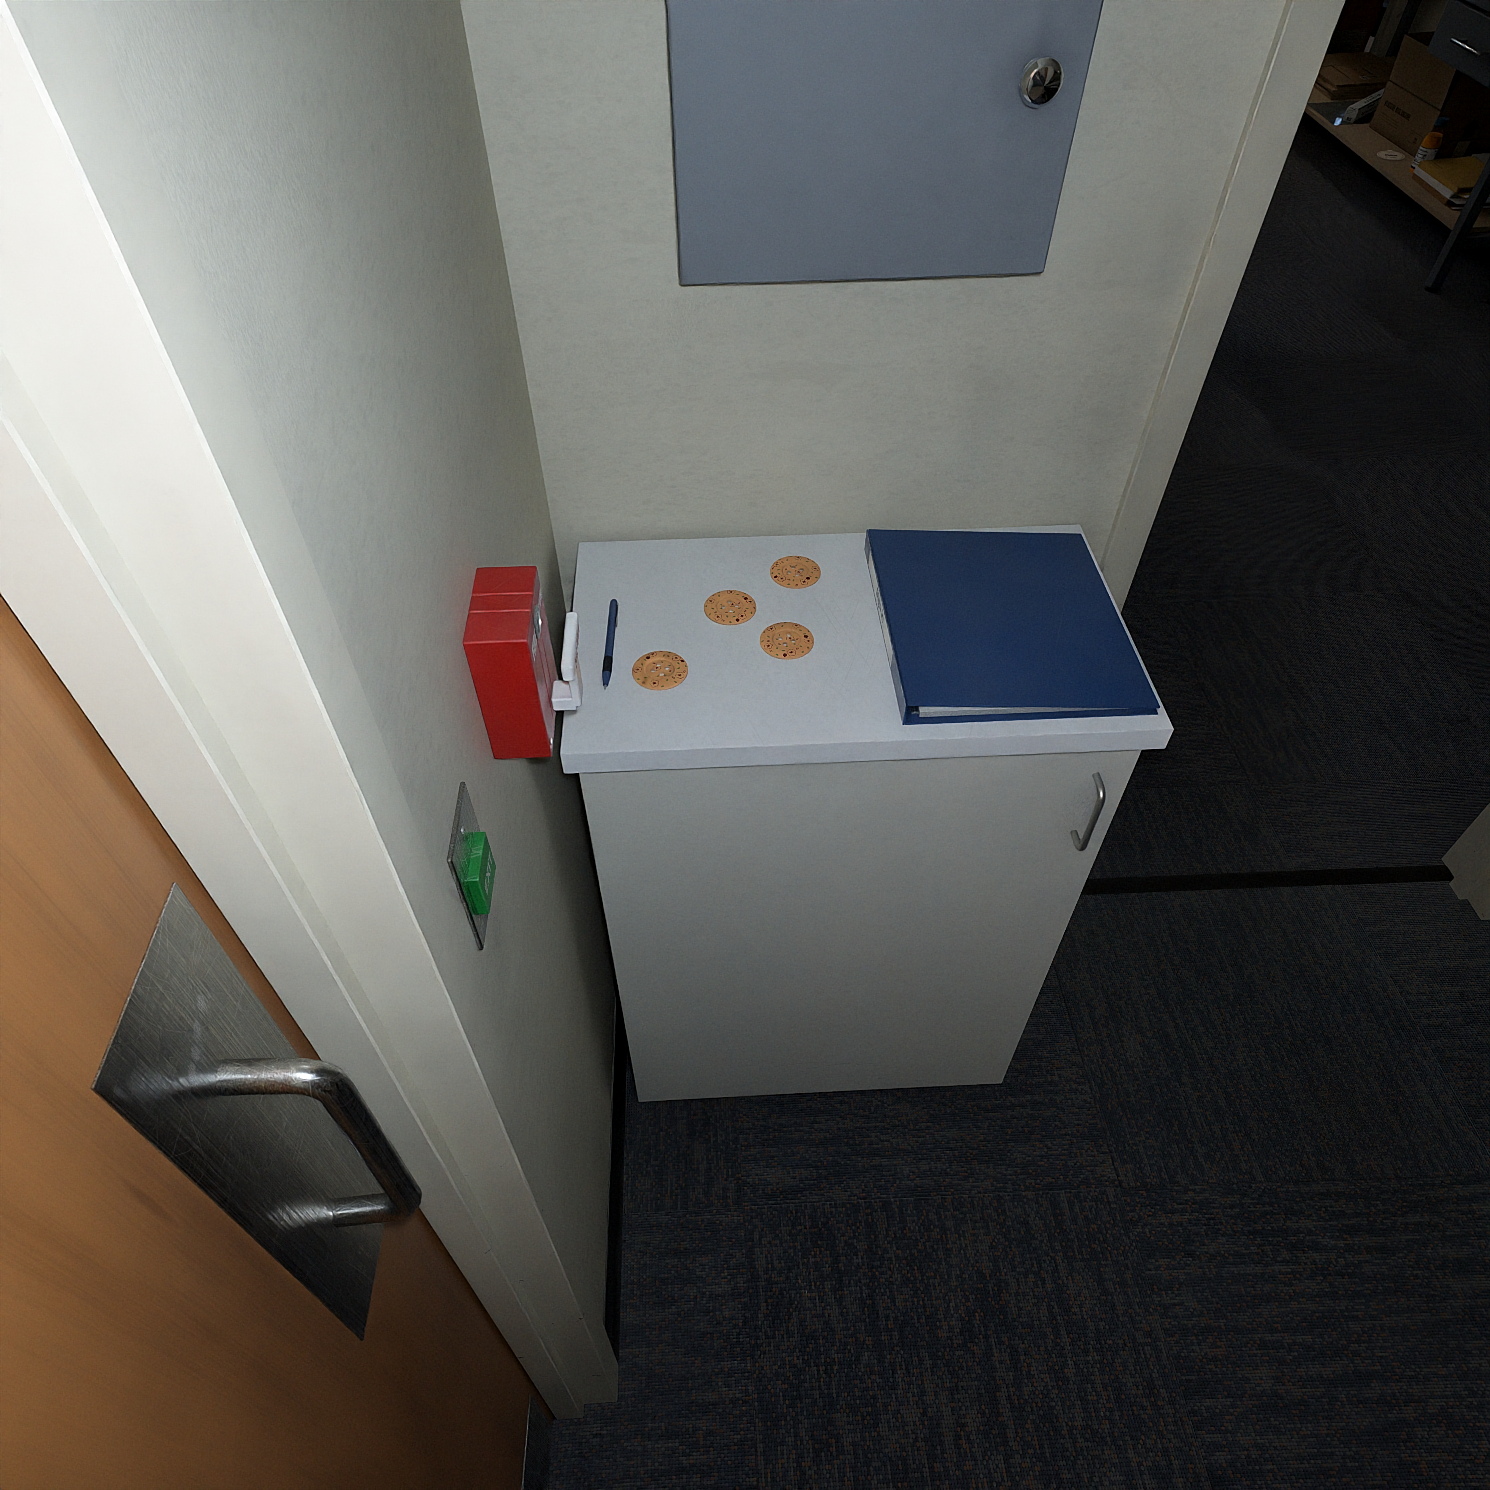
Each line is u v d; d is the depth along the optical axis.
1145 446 1.201
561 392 1.125
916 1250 1.619
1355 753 2.314
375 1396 0.745
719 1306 1.567
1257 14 0.911
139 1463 0.453
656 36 0.894
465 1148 0.804
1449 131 4.052
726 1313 1.561
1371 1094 1.791
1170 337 1.119
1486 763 2.294
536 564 1.122
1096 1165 1.707
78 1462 0.412
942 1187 1.682
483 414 0.876
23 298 0.316
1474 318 3.671
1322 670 2.493
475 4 0.873
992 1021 1.541
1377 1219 1.656
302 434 0.472
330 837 0.512
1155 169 0.995
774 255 0.943
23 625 0.386
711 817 1.144
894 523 1.276
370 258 0.587
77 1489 0.412
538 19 0.882
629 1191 1.679
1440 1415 1.486
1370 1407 1.490
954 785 1.126
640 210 0.994
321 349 0.502
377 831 0.513
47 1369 0.395
